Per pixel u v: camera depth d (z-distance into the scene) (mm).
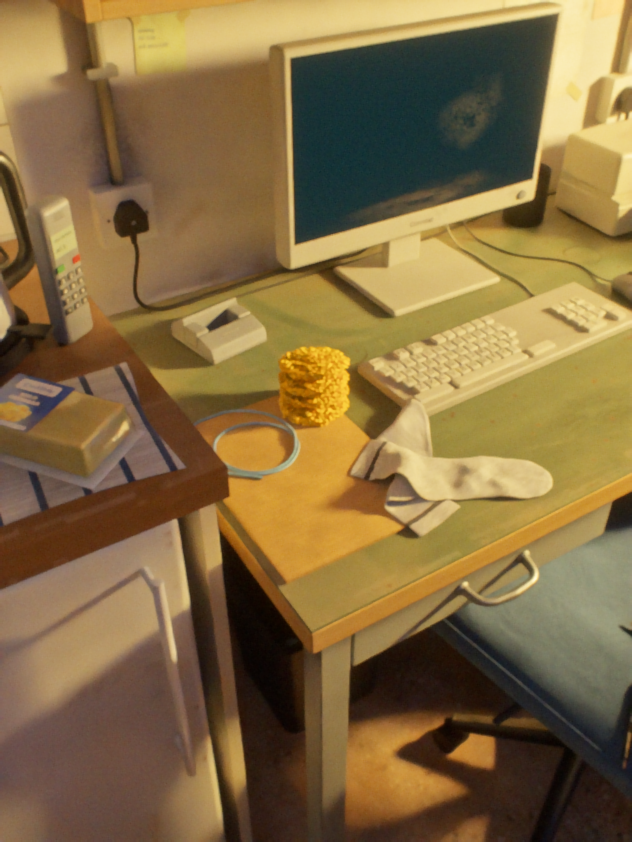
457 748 1537
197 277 1400
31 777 904
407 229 1342
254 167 1347
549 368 1201
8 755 865
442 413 1118
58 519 736
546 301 1323
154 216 1261
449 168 1320
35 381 830
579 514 1009
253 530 941
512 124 1341
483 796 1465
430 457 1041
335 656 941
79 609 808
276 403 1130
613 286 1368
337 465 1029
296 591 877
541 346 1208
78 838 1013
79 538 740
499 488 992
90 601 810
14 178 915
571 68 1596
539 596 1216
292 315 1322
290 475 1014
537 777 1492
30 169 1162
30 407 796
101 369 921
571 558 1286
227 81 1246
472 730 1481
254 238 1419
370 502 976
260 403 1130
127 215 1213
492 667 1146
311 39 1109
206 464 793
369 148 1218
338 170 1209
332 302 1354
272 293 1378
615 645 1149
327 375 1068
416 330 1285
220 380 1182
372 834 1413
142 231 1239
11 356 910
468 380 1141
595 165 1510
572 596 1220
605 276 1419
